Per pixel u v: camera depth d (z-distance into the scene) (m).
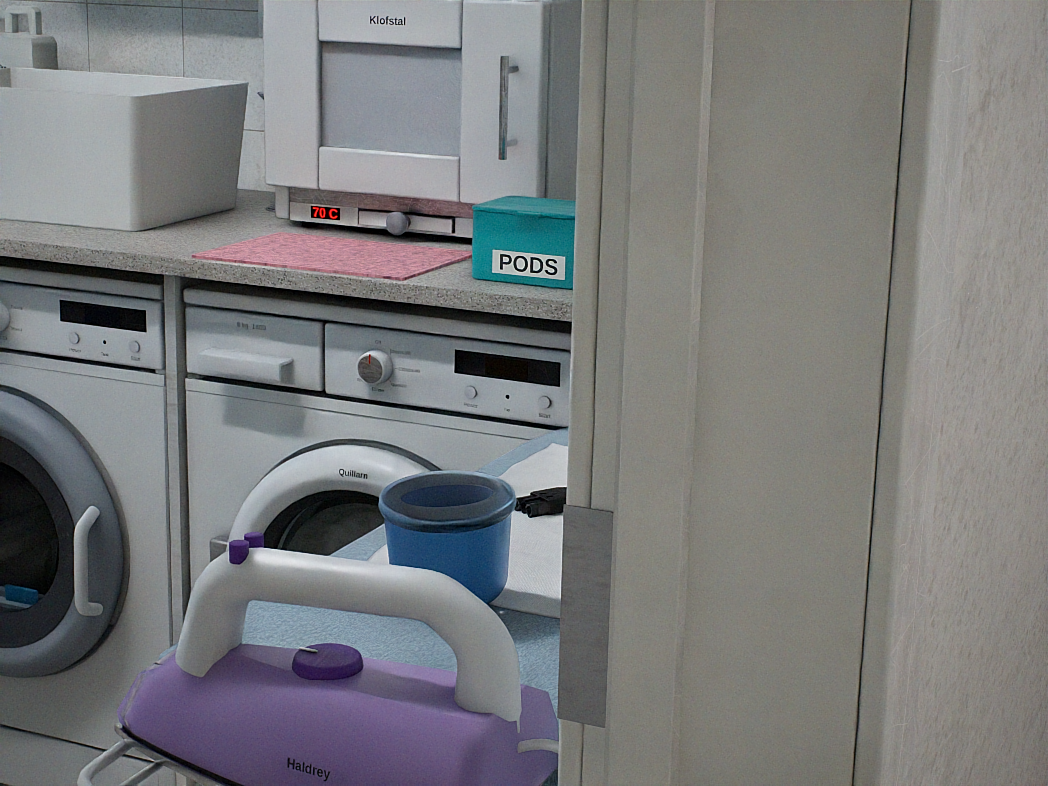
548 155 2.545
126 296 2.587
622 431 0.760
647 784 0.792
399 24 2.561
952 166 0.736
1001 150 0.910
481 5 2.504
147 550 2.660
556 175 2.575
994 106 0.877
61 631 2.703
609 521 0.783
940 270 0.740
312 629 1.287
